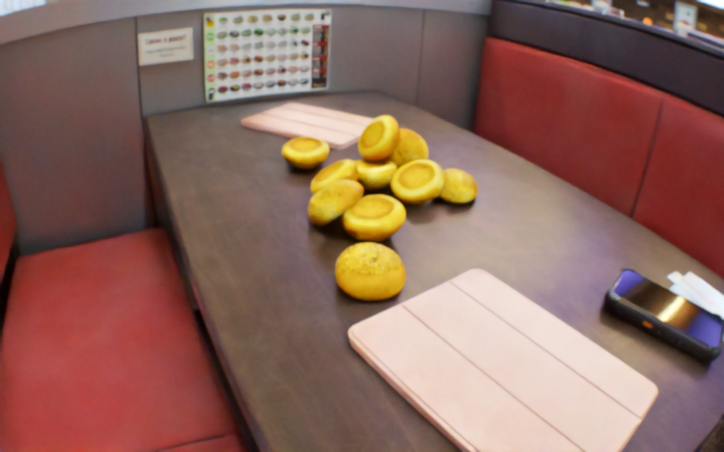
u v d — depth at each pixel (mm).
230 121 935
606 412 292
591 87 1015
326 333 397
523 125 1265
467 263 505
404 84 1306
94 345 691
